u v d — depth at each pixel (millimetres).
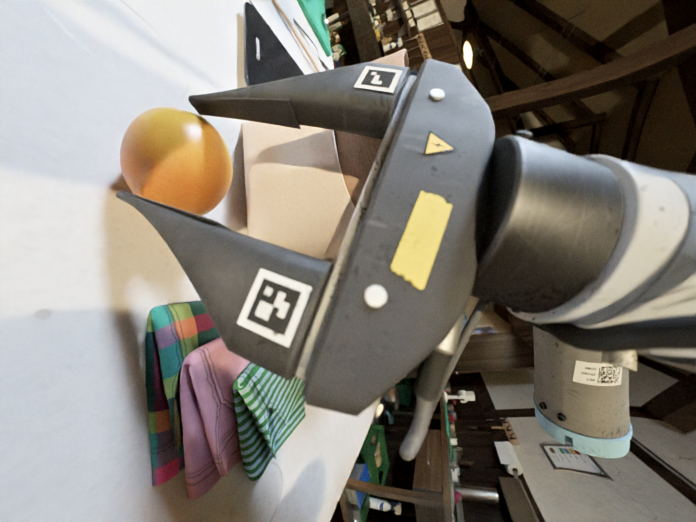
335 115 87
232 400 135
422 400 55
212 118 173
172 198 99
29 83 77
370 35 1666
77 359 76
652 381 1728
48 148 77
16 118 73
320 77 86
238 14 215
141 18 118
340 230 176
